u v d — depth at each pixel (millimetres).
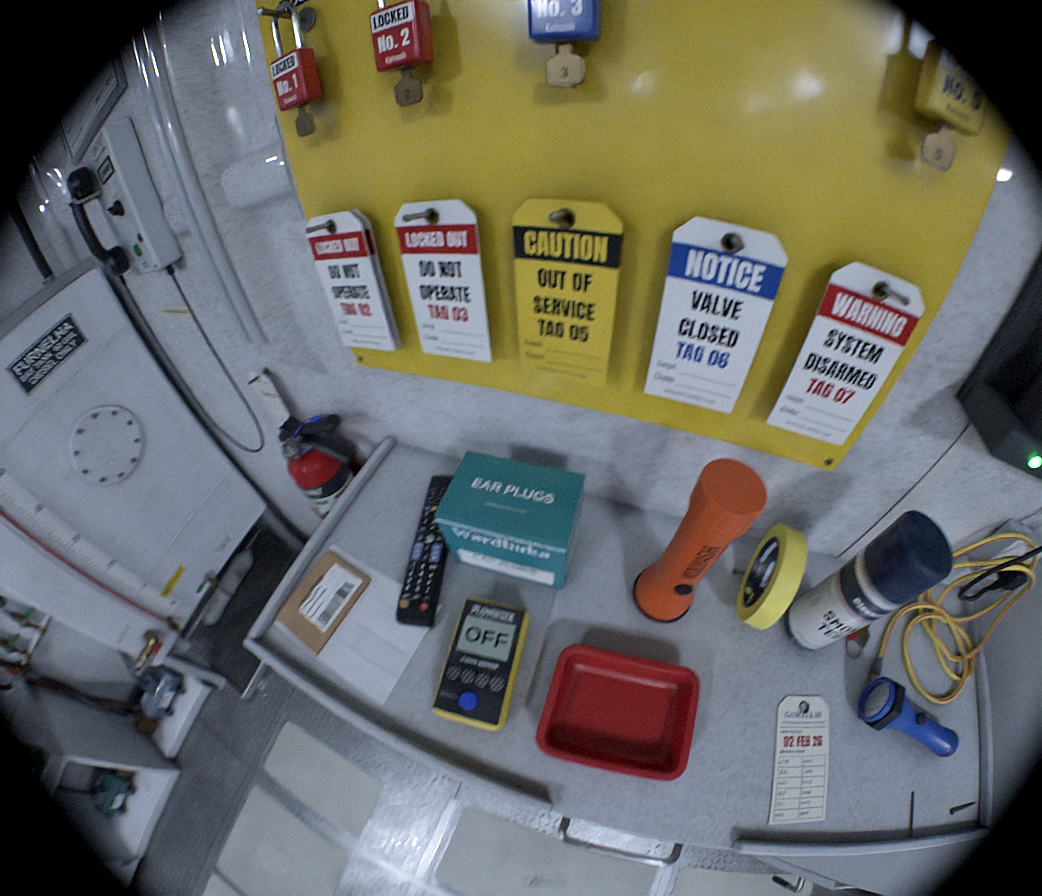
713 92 135
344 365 459
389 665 342
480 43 146
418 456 533
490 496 356
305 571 412
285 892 561
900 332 171
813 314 210
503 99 175
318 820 754
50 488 438
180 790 706
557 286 248
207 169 218
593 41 122
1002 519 231
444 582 406
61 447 458
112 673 772
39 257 359
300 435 503
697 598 379
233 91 186
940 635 294
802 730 267
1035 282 97
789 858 427
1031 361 128
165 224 335
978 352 161
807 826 202
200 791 727
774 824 213
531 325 280
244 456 974
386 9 113
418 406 471
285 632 359
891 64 74
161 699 825
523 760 282
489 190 229
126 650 643
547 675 336
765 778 245
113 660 786
